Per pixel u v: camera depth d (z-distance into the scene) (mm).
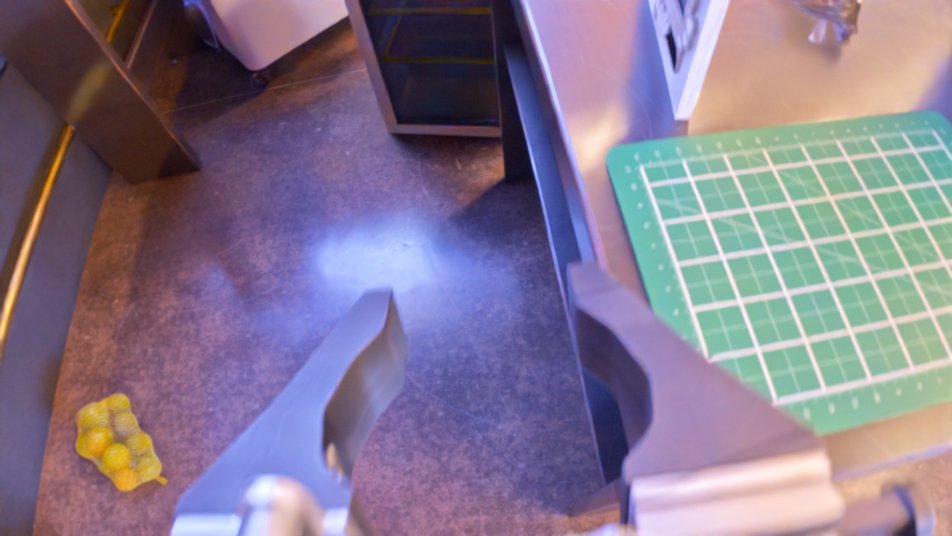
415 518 1174
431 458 1237
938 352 218
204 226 1644
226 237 1613
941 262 239
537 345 1348
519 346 1351
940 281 235
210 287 1529
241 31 1672
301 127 1812
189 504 106
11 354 1263
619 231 269
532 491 1179
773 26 337
